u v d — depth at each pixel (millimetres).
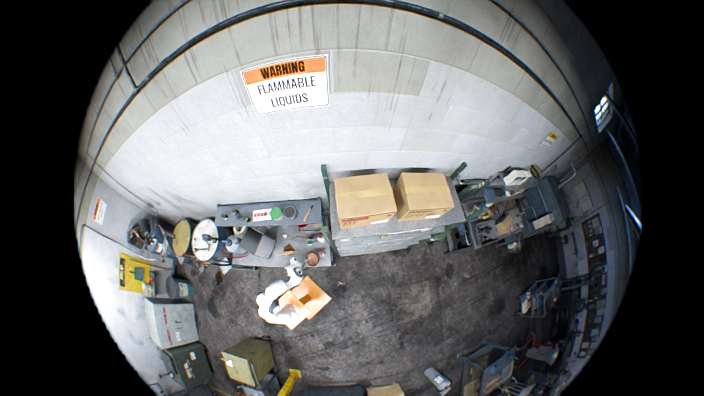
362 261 2479
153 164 571
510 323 1776
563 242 2256
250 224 1314
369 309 2126
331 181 1265
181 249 1288
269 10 223
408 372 1536
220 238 1505
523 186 1334
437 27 324
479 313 2019
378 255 2538
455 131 858
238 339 1548
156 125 367
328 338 1847
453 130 851
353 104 669
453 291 2267
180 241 1332
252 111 591
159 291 1015
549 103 473
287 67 449
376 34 377
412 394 1237
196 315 1511
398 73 533
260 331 1732
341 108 682
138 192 723
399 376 1499
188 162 728
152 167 587
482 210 988
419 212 1006
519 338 1488
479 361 1325
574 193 1967
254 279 2152
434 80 554
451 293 2251
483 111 692
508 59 352
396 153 1033
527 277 2269
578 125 487
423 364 1605
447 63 467
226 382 857
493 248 2647
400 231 1113
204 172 872
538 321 1563
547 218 1464
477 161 1186
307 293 2162
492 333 1747
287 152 898
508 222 1767
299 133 783
